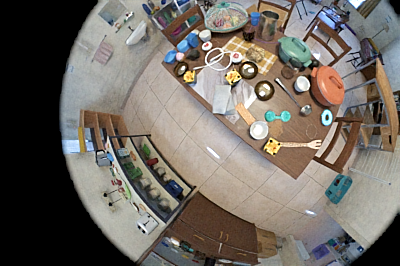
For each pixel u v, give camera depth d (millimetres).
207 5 1147
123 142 1228
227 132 1282
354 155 1180
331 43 1424
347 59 1385
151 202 674
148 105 1345
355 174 953
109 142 471
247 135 531
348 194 811
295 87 523
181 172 1231
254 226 1013
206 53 586
